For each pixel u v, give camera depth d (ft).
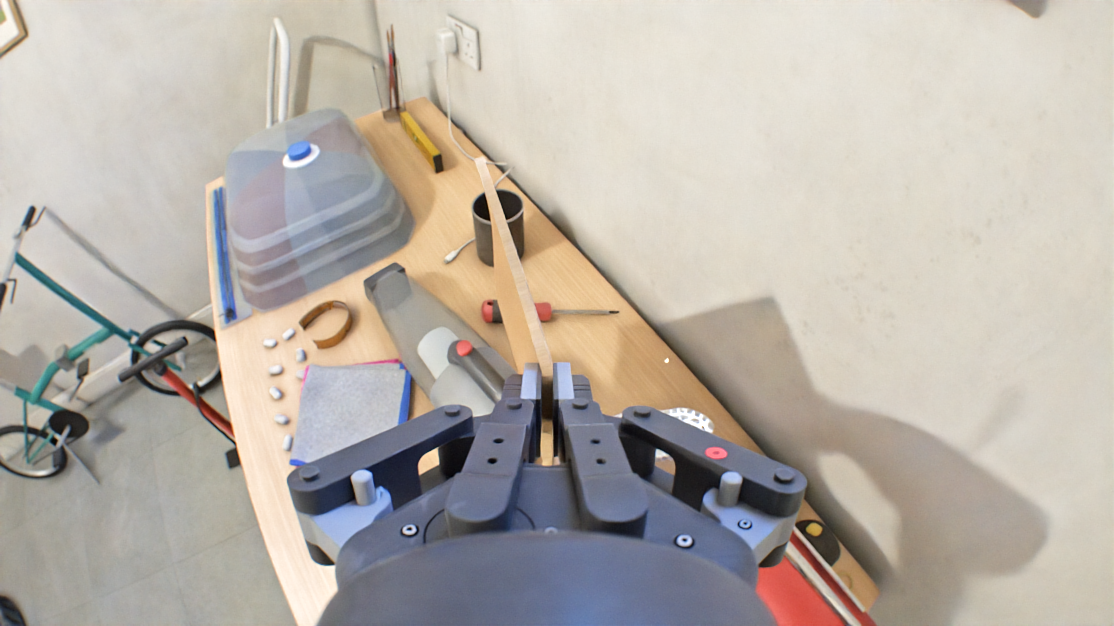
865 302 1.181
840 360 1.349
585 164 2.199
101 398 4.591
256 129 4.212
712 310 1.858
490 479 0.284
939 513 1.109
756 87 1.196
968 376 0.922
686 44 1.334
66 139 2.675
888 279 1.080
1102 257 0.491
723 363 1.938
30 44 1.820
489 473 0.304
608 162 2.031
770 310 1.562
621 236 2.216
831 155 1.088
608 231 2.298
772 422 1.790
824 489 1.629
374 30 4.278
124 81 2.836
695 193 1.647
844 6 0.832
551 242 2.541
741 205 1.476
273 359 2.003
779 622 0.978
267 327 2.118
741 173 1.411
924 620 1.234
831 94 0.998
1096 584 0.501
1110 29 0.293
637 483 0.280
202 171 4.074
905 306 1.057
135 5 2.446
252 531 3.915
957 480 1.020
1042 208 0.607
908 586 1.299
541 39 1.999
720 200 1.552
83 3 2.030
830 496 1.608
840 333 1.311
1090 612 0.498
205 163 4.042
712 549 0.247
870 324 1.191
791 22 0.984
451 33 2.665
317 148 2.386
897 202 0.966
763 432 1.870
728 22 1.154
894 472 1.264
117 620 2.830
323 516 0.295
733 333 1.799
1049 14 0.408
